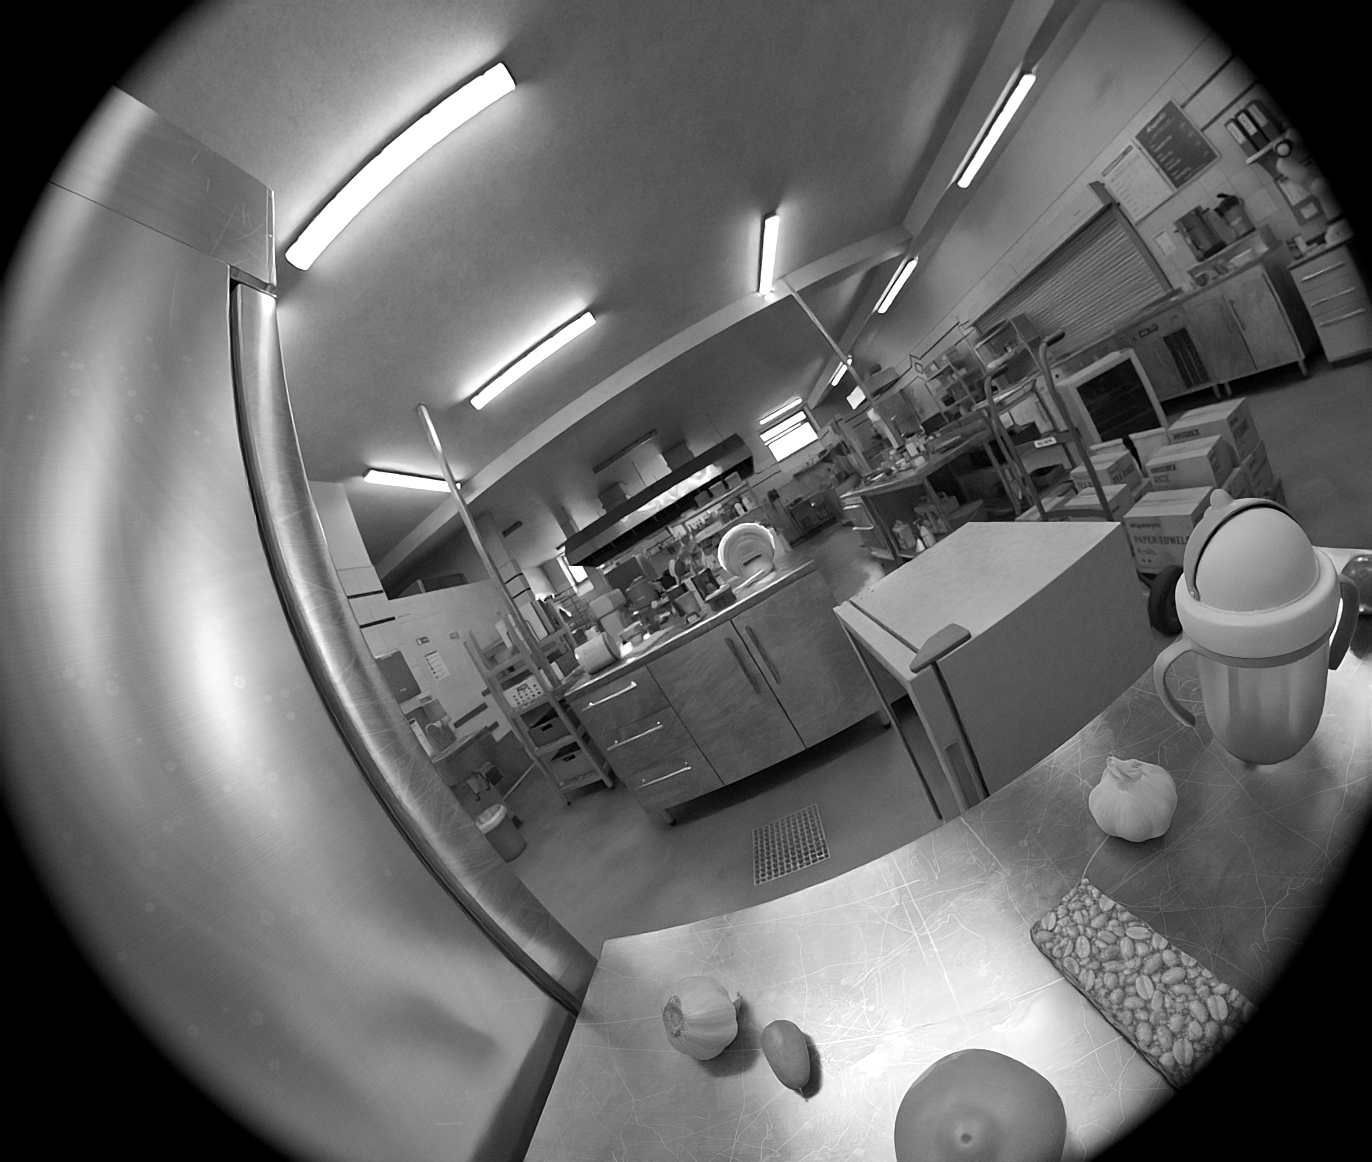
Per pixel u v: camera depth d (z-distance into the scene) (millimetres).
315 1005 79
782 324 4509
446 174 1106
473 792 2237
